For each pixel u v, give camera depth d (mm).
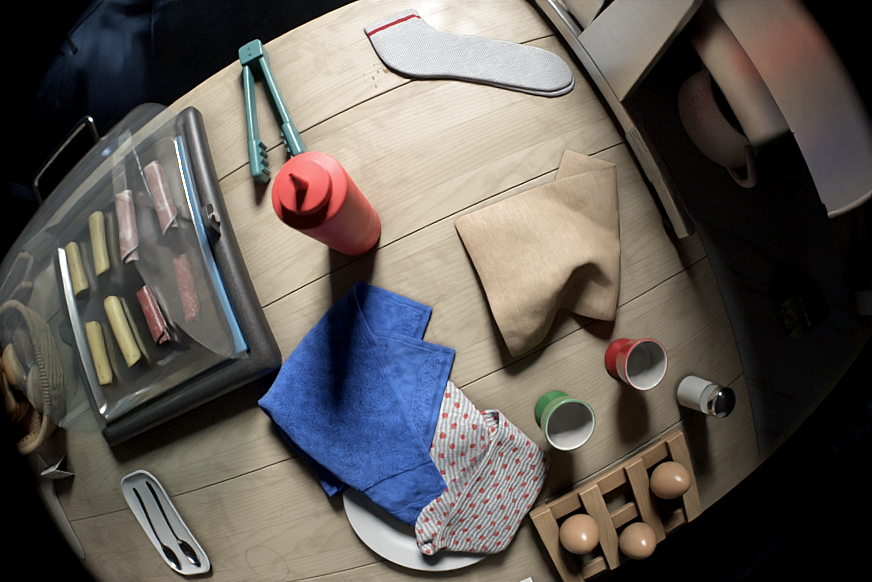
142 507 401
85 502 407
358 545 413
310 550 412
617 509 401
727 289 424
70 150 1217
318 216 266
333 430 385
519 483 393
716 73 277
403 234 425
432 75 426
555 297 384
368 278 423
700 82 366
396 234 425
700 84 365
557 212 411
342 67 432
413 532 407
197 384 385
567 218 409
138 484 407
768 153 431
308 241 424
